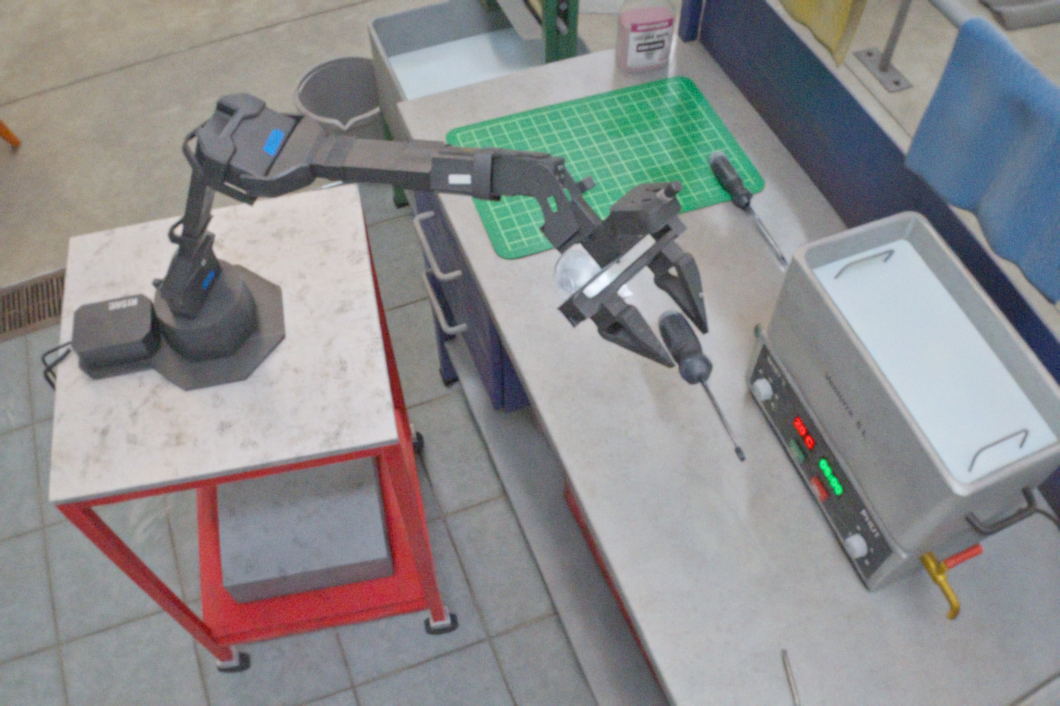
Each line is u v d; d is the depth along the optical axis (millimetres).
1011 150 888
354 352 1248
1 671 1838
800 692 991
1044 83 826
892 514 942
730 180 1391
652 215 758
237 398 1209
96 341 1198
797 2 1151
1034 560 1069
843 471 1018
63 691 1818
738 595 1058
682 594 1060
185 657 1864
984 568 1065
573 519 1845
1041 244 887
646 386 1221
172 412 1197
